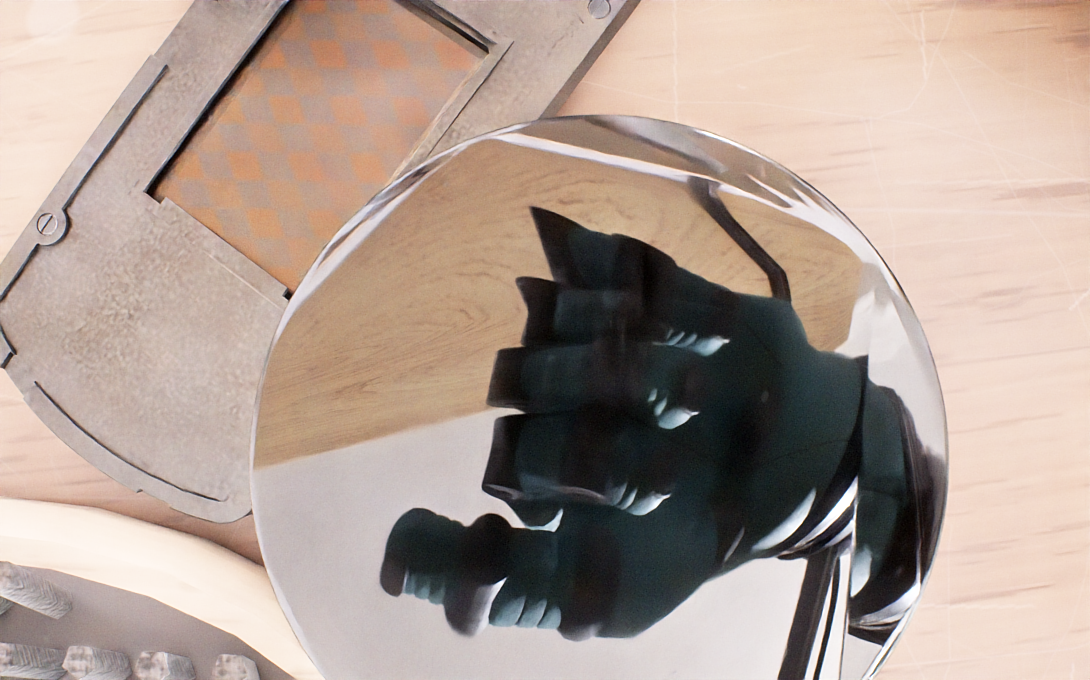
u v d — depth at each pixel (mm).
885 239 173
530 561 124
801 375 123
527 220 127
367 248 128
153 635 160
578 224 126
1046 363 170
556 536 124
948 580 169
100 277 175
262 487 127
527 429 125
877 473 122
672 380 124
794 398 123
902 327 123
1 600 158
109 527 166
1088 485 168
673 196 126
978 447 170
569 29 172
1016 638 167
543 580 124
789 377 123
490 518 125
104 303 174
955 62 174
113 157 176
